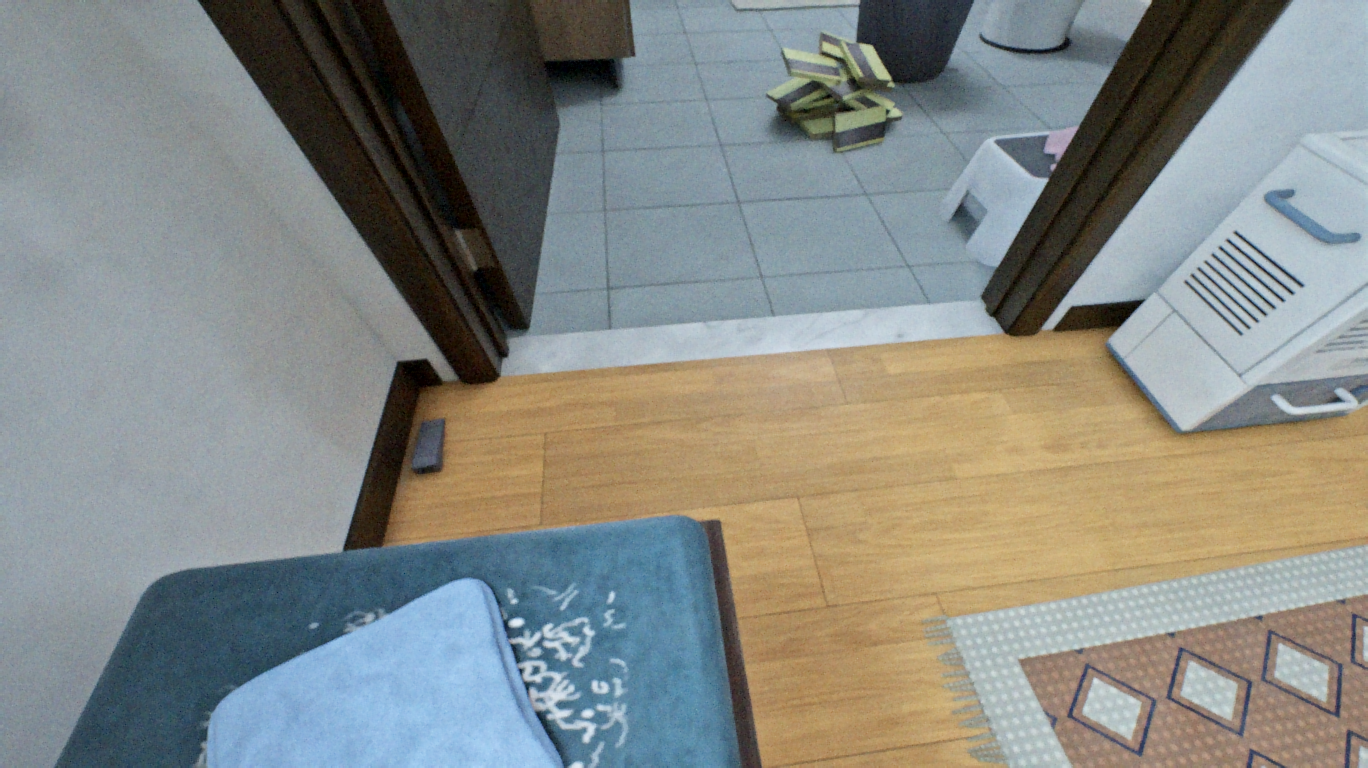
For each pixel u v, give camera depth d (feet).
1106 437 3.293
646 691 1.134
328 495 2.504
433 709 1.056
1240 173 2.888
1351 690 2.433
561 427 3.300
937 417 3.375
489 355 3.377
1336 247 2.386
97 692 1.127
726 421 3.340
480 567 1.295
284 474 2.243
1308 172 2.452
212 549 1.862
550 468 3.120
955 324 3.897
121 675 1.143
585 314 3.926
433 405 3.395
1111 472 3.140
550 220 4.652
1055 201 3.160
